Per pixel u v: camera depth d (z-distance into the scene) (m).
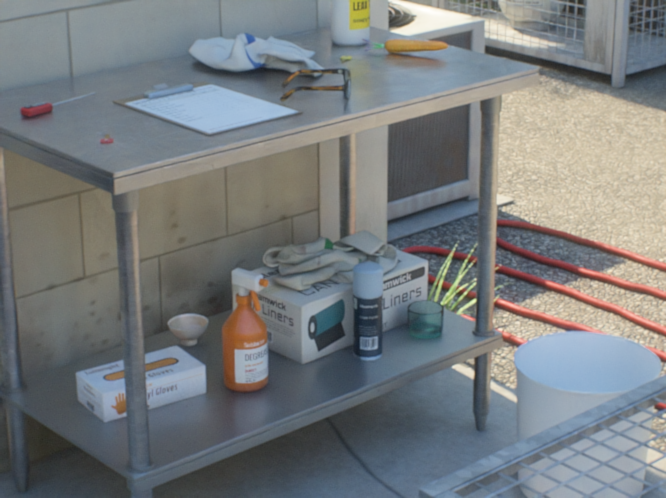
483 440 3.650
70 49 3.340
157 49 3.492
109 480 3.482
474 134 5.133
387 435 3.676
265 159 3.792
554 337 3.480
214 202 3.720
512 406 3.814
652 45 6.974
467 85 3.245
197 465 3.081
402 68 3.373
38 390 3.340
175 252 3.681
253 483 3.466
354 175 3.838
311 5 3.759
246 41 3.384
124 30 3.420
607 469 3.283
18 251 3.388
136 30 3.441
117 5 3.390
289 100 3.136
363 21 3.550
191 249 3.711
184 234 3.685
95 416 3.225
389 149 4.904
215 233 3.748
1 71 3.243
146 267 3.635
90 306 3.557
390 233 4.926
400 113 3.134
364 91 3.197
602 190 5.347
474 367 3.639
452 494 2.419
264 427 3.178
